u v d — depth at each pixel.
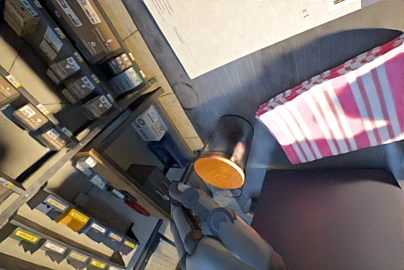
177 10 0.241
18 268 0.820
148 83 1.448
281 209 0.328
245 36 0.235
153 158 2.021
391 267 0.191
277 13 0.200
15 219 0.817
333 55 0.209
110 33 1.180
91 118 1.179
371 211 0.252
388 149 0.267
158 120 1.623
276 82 0.267
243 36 0.236
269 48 0.235
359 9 0.167
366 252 0.216
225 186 0.322
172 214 0.161
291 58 0.233
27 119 0.775
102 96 1.115
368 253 0.214
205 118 0.388
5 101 0.705
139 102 1.607
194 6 0.229
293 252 0.260
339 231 0.252
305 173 0.368
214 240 0.117
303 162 0.338
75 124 1.308
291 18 0.198
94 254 1.155
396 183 0.269
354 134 0.261
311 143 0.310
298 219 0.298
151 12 0.256
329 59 0.214
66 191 1.221
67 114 1.260
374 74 0.194
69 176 1.248
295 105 0.266
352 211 0.265
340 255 0.228
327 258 0.233
